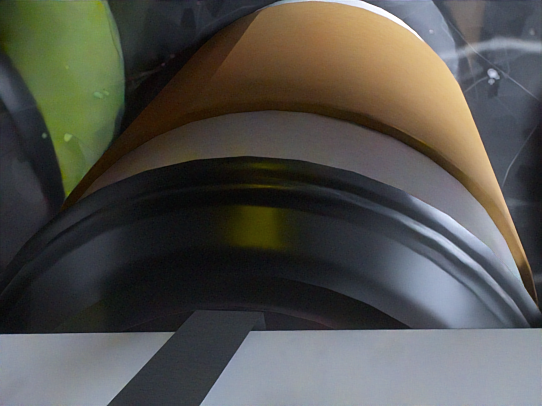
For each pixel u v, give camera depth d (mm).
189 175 130
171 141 147
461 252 130
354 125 149
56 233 134
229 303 123
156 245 125
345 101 152
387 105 156
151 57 228
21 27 228
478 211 149
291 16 193
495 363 77
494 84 224
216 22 224
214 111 151
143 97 232
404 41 193
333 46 175
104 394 73
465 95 225
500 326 130
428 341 82
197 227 126
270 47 175
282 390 73
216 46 188
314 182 129
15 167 240
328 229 126
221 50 183
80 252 131
